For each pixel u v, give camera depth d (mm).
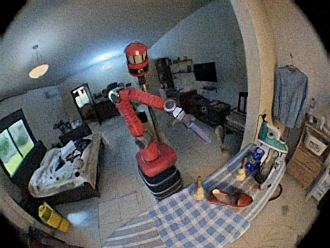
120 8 1051
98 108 4842
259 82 695
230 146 1805
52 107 3274
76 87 4355
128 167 2034
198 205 439
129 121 788
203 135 520
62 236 637
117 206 1304
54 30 691
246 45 628
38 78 1722
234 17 965
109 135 3537
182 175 1604
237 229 253
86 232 855
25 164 1157
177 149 2172
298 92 496
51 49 1098
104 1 721
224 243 222
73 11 592
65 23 727
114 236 342
